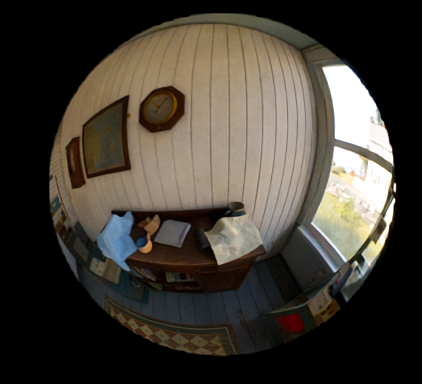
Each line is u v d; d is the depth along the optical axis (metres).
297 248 0.839
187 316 0.426
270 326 0.250
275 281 0.790
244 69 0.354
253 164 0.581
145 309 0.334
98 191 0.445
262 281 0.827
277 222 0.822
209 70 0.337
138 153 0.444
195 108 0.420
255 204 0.692
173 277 0.543
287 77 0.374
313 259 0.588
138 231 0.457
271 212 0.754
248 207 0.691
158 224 0.506
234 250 0.399
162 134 0.439
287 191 0.706
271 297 0.610
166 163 0.498
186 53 0.251
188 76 0.336
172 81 0.332
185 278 0.554
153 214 0.562
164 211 0.579
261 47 0.251
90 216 0.483
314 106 0.472
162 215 0.575
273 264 1.014
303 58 0.246
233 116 0.464
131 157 0.442
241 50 0.275
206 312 0.506
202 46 0.237
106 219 0.537
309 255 0.653
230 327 0.327
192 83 0.360
